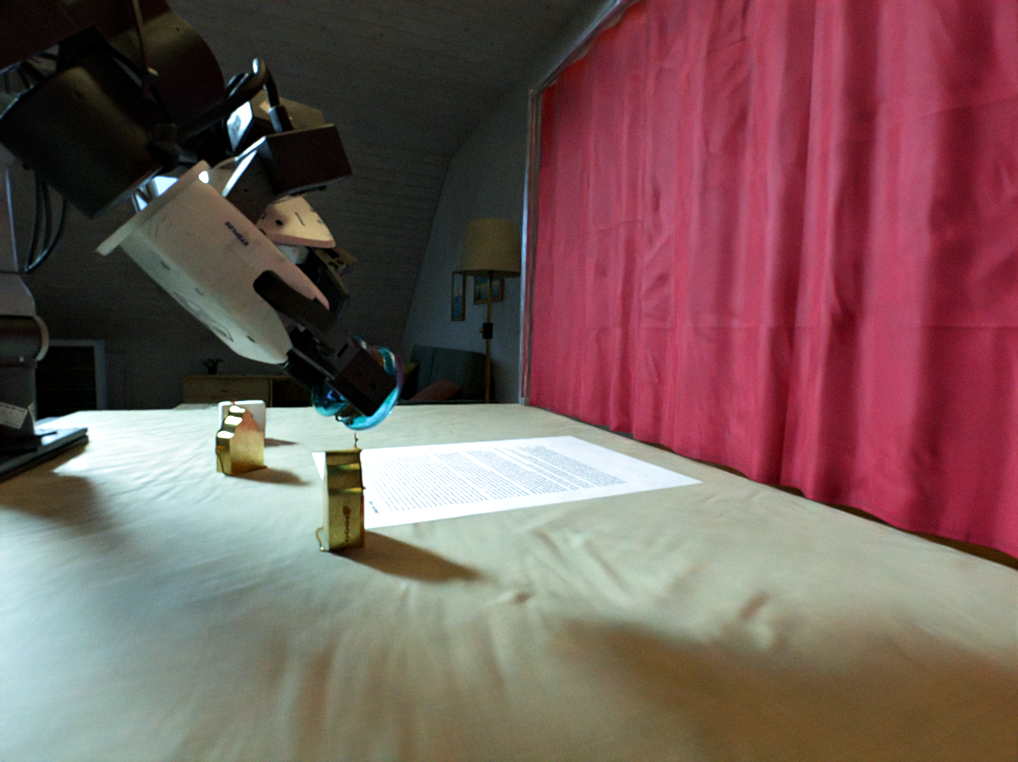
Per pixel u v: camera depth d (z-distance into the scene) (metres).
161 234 0.238
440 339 4.231
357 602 0.308
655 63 0.808
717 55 0.678
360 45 2.392
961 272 0.425
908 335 0.456
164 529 0.405
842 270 0.517
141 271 4.264
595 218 0.979
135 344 5.002
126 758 0.185
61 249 3.898
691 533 0.438
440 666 0.250
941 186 0.429
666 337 0.812
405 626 0.284
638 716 0.219
